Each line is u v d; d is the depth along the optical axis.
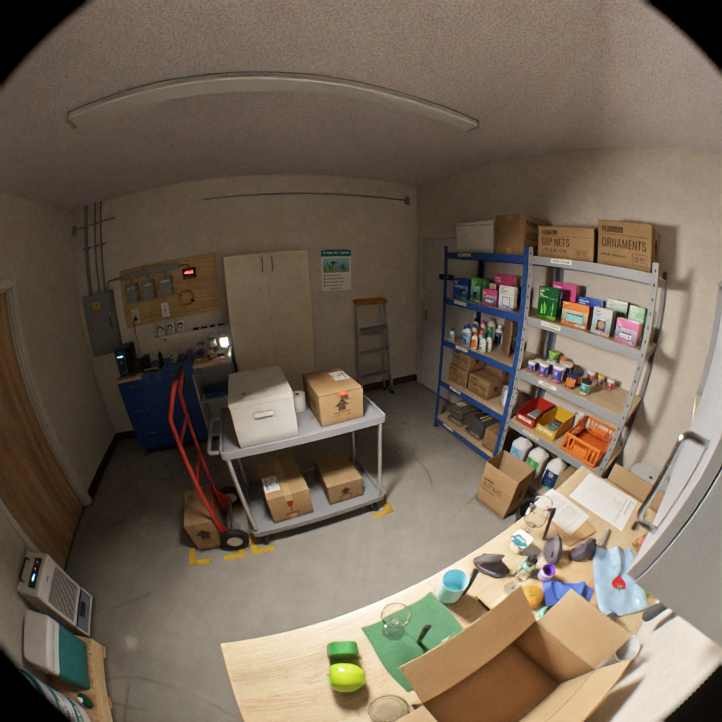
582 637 0.257
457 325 3.115
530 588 0.523
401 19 0.467
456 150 1.881
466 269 2.798
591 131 0.970
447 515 1.844
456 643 0.320
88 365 2.083
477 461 2.393
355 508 1.801
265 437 1.396
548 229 1.466
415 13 0.422
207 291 2.577
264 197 2.508
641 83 0.312
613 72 0.366
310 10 0.396
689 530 0.111
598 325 1.315
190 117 0.997
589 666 0.196
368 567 1.472
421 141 1.767
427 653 0.305
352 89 0.972
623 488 1.085
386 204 3.094
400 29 0.532
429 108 1.151
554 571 0.540
